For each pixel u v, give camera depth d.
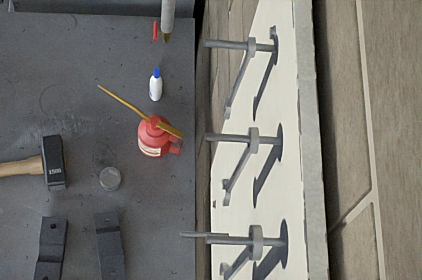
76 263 1.608
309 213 0.602
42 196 1.651
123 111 1.737
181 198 1.678
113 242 1.596
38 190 1.655
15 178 1.659
